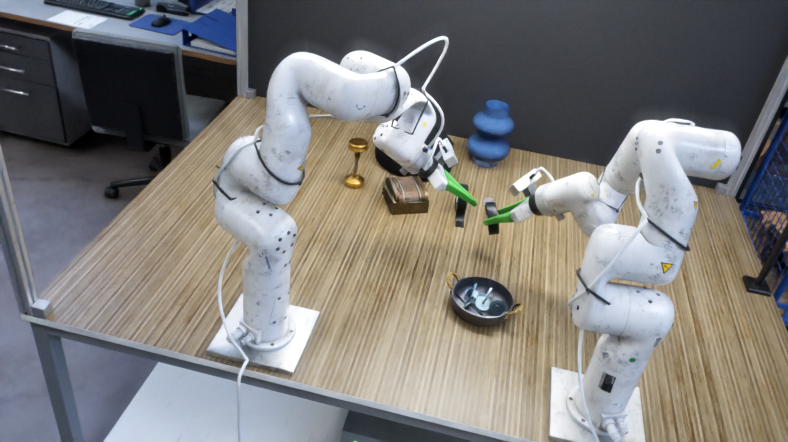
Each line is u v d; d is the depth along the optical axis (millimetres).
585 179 1456
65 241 2975
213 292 1557
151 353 1433
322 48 2252
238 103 2342
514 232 1894
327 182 1994
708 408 1440
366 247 1761
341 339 1482
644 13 1981
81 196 3257
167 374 2148
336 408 2115
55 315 1443
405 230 1842
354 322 1530
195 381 2138
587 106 2170
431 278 1688
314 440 2010
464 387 1410
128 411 2019
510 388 1422
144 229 1716
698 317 1683
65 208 3167
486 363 1473
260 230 1254
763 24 1930
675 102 2103
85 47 2625
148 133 2844
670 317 1187
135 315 1470
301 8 2192
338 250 1737
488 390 1411
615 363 1248
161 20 3139
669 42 2010
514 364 1480
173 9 3296
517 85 2181
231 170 1266
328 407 2115
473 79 2201
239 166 1248
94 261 1597
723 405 1452
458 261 1757
